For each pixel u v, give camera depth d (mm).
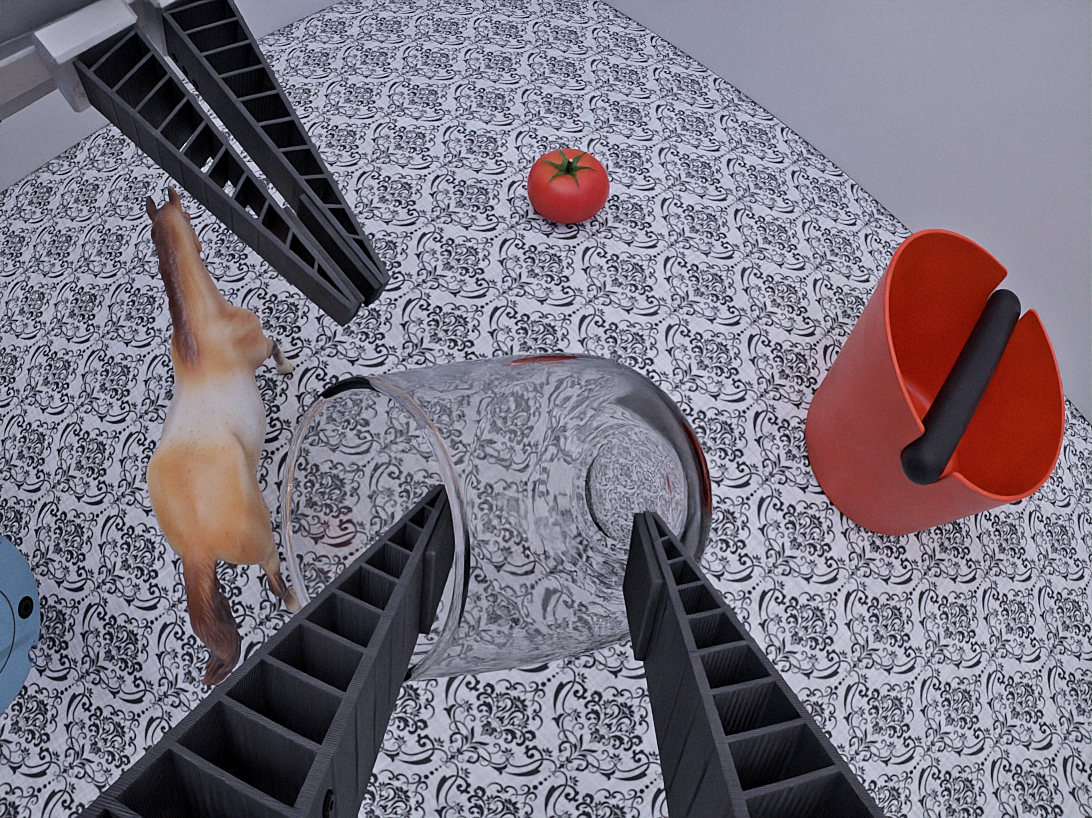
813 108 511
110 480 378
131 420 396
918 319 387
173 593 352
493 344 434
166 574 357
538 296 451
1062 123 338
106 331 423
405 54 561
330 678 84
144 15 153
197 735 61
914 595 376
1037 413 331
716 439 414
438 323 438
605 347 437
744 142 533
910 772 327
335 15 591
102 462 382
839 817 63
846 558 385
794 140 542
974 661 357
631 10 598
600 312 449
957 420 292
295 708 75
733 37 526
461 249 464
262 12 549
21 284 438
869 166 502
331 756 61
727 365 437
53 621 335
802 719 75
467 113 526
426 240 466
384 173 493
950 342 388
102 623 339
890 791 322
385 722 91
